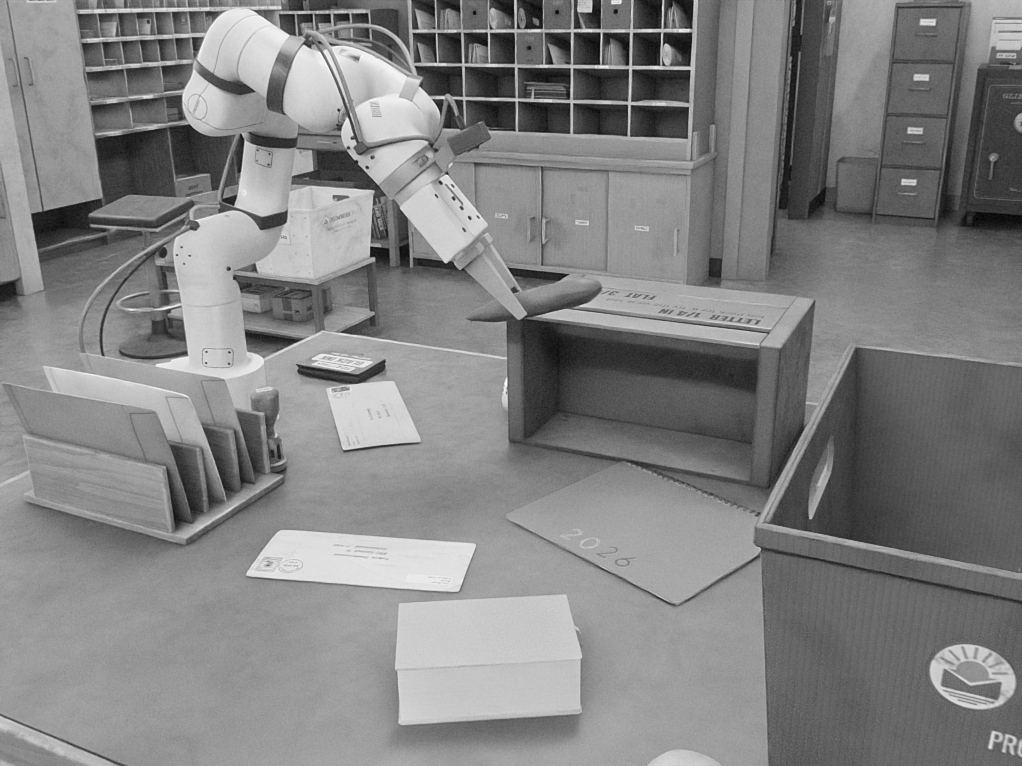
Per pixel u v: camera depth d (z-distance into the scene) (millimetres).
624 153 4821
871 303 4747
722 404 1317
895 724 548
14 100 5404
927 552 822
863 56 6761
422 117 1188
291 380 1582
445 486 1227
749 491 1203
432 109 1201
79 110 5794
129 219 3954
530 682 820
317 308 4105
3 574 1048
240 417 1230
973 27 6423
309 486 1232
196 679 880
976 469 790
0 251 4896
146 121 6513
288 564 1052
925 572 500
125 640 936
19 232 4998
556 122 5315
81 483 1144
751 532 1100
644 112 4923
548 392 1392
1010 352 4067
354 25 1336
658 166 4709
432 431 1385
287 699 853
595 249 5034
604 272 5046
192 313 1363
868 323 4456
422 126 1189
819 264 5457
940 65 5972
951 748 538
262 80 1193
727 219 5098
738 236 5101
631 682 868
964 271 5280
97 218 4006
